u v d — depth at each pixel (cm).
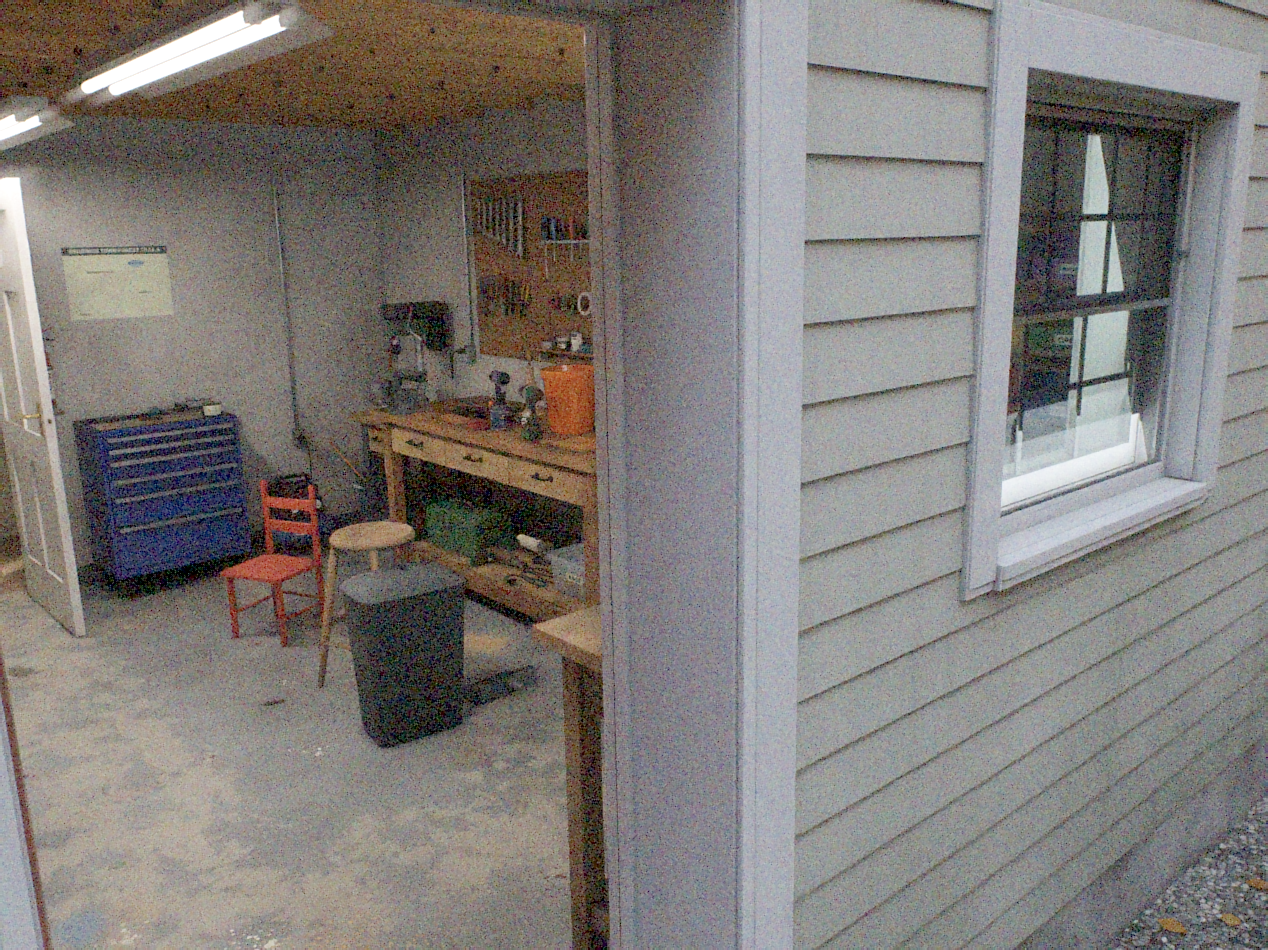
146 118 502.7
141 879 293.7
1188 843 285.6
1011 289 177.0
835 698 165.2
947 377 170.7
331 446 629.7
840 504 157.8
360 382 635.5
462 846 306.5
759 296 137.4
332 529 597.0
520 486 443.1
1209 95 215.4
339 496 638.3
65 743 374.6
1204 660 270.0
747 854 154.8
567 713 241.4
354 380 632.7
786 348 142.3
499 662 438.3
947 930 201.6
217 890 288.0
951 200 164.1
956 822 197.2
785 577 150.1
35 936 90.7
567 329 500.5
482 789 337.9
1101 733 234.4
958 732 191.8
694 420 146.0
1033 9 168.0
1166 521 239.3
